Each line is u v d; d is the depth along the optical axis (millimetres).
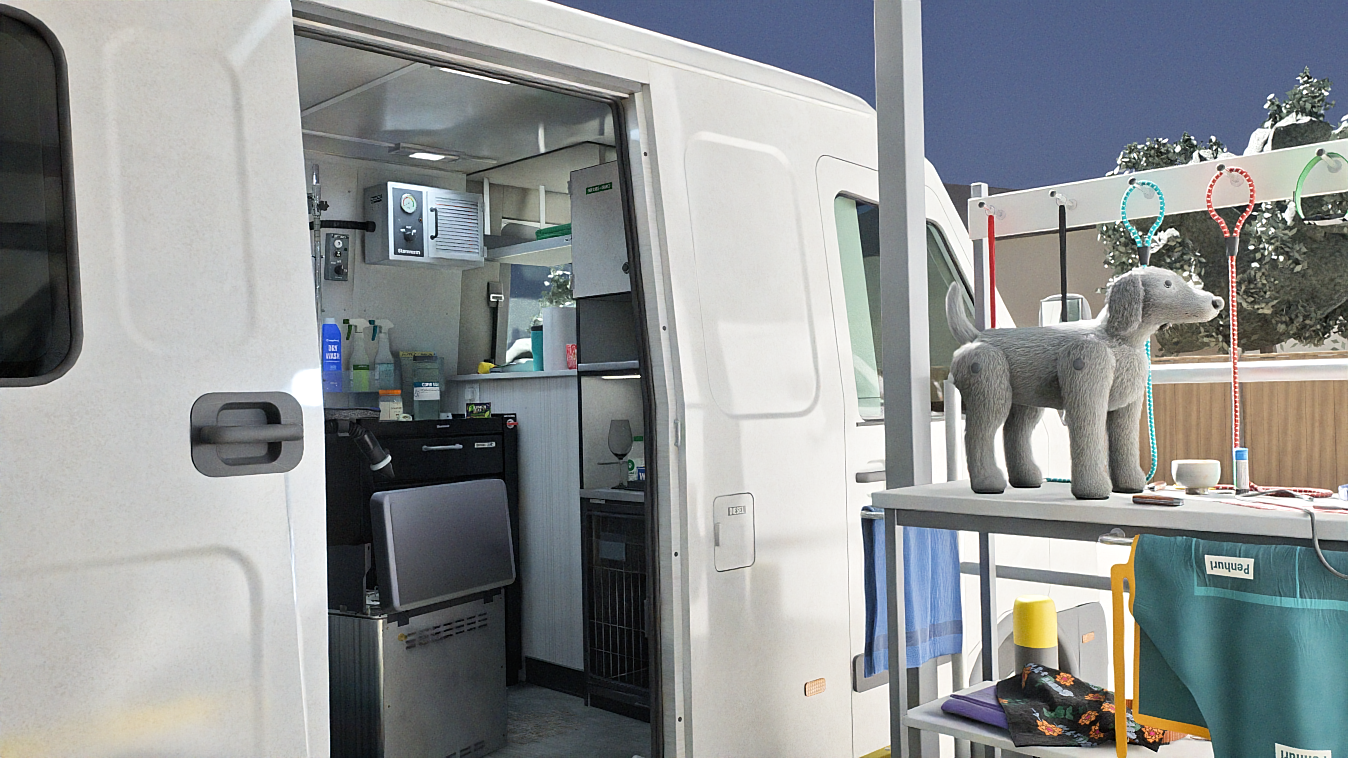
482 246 4136
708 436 2879
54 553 1702
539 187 4525
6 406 1666
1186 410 14261
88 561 1736
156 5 1913
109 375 1772
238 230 1959
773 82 3277
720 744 2882
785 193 3258
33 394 1693
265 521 1933
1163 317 2186
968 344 2419
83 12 1827
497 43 2571
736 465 2952
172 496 1825
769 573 3034
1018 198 2675
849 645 3276
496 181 4423
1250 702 1853
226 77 1986
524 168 4182
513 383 4046
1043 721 2343
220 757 1877
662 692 2850
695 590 2832
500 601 3243
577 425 3784
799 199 3281
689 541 2821
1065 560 4230
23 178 1840
